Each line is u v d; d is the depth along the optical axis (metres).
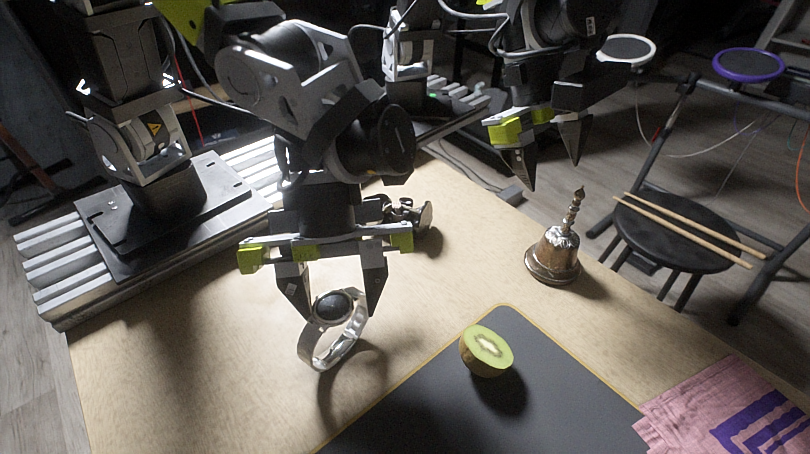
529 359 0.434
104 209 0.527
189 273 0.519
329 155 0.310
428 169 0.708
